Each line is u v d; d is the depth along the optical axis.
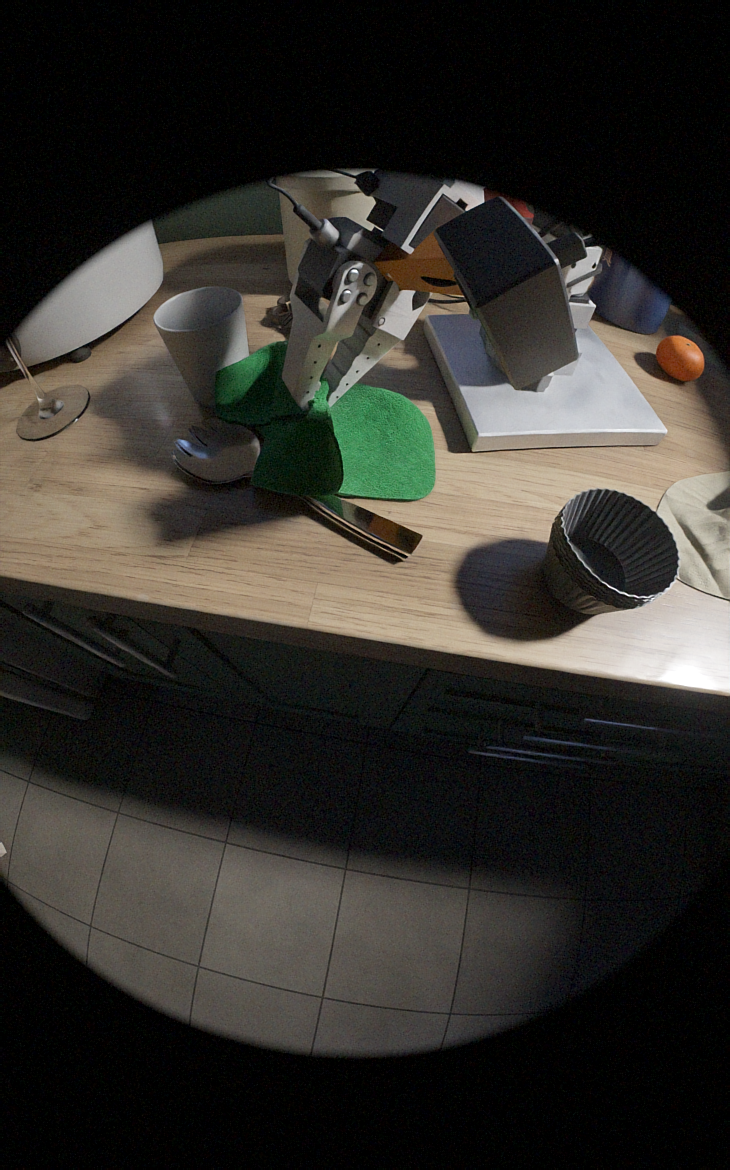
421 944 0.810
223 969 0.781
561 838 0.899
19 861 0.850
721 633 0.223
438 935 0.817
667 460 0.283
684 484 0.272
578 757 0.531
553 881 0.859
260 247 0.436
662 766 0.779
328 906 0.845
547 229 0.176
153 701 1.037
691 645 0.220
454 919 0.831
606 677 0.214
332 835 0.909
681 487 0.270
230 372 0.269
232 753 0.985
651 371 0.334
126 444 0.286
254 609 0.229
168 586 0.235
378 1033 0.723
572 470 0.275
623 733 0.558
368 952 0.804
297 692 0.685
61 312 0.286
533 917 0.827
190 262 0.425
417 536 0.238
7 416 0.310
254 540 0.249
